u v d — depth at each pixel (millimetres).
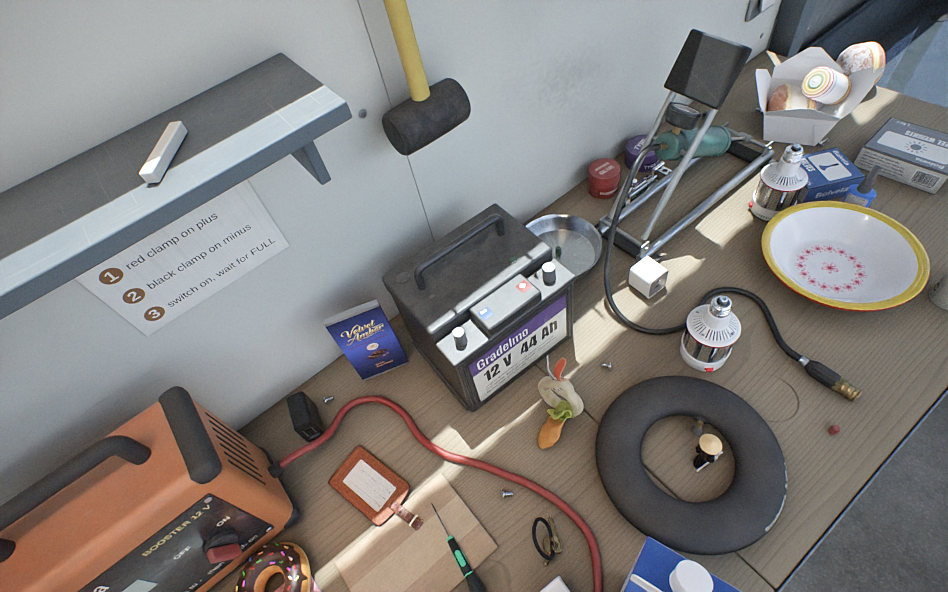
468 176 815
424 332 687
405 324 820
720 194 930
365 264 784
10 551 509
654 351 789
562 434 735
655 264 831
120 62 452
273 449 792
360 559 674
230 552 606
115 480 540
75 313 552
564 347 818
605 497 676
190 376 697
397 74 630
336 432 792
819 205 846
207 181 416
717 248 885
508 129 811
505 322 664
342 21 552
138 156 452
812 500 637
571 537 654
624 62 896
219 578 666
